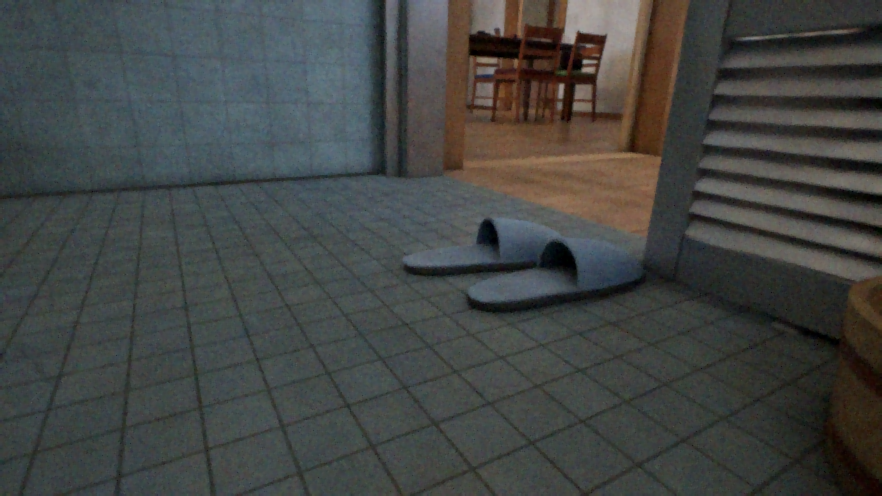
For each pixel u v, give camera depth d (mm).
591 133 3310
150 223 865
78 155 1065
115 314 518
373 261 701
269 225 872
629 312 555
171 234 804
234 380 407
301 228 858
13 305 533
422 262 655
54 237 772
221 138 1201
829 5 452
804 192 502
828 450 329
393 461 322
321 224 887
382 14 1312
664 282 649
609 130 3662
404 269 672
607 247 614
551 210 1043
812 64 472
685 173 600
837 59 456
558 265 659
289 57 1225
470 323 519
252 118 1223
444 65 1356
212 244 758
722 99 565
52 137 1033
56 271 633
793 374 437
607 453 334
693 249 606
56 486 295
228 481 302
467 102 8317
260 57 1191
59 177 1059
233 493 293
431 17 1295
